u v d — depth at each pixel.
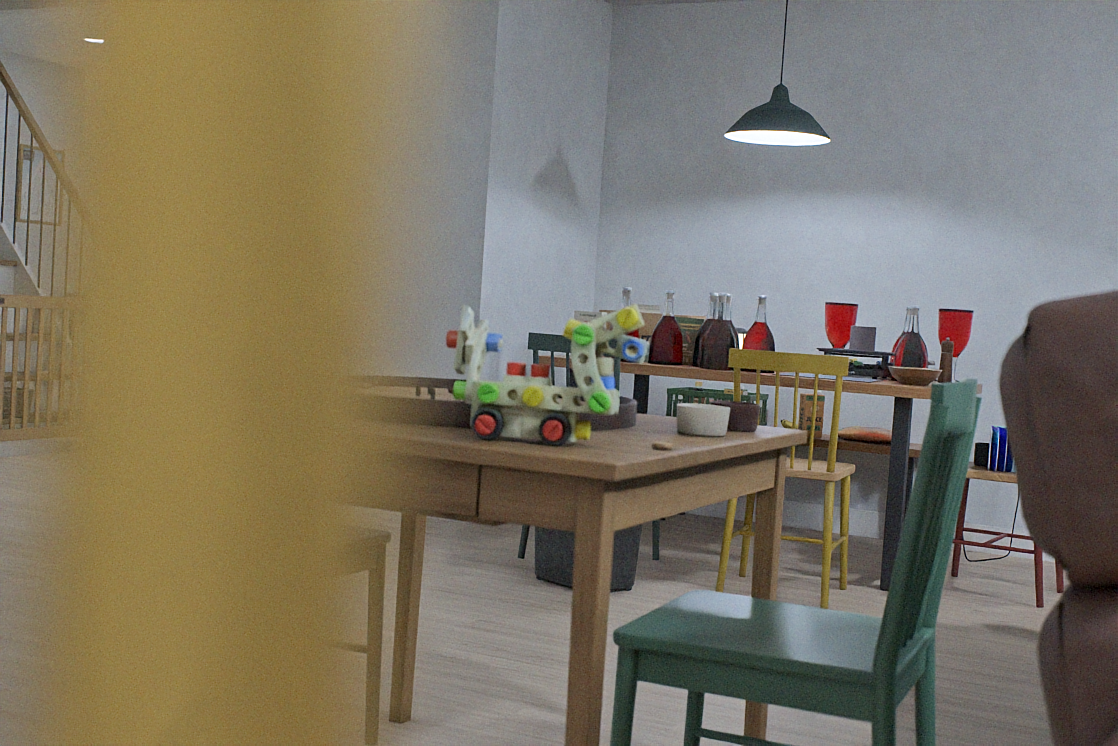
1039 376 1.383
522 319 6.303
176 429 0.074
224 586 0.075
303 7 0.075
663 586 4.892
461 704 3.307
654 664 2.164
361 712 0.083
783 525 6.517
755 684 2.100
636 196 6.840
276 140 0.074
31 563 0.078
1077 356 1.367
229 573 0.075
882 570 5.080
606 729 3.185
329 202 0.077
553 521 2.037
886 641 2.013
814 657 2.091
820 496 6.450
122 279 0.074
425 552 5.244
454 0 5.989
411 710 3.161
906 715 3.462
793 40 6.475
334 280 0.078
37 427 0.078
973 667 4.005
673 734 3.180
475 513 2.092
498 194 6.017
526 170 6.224
